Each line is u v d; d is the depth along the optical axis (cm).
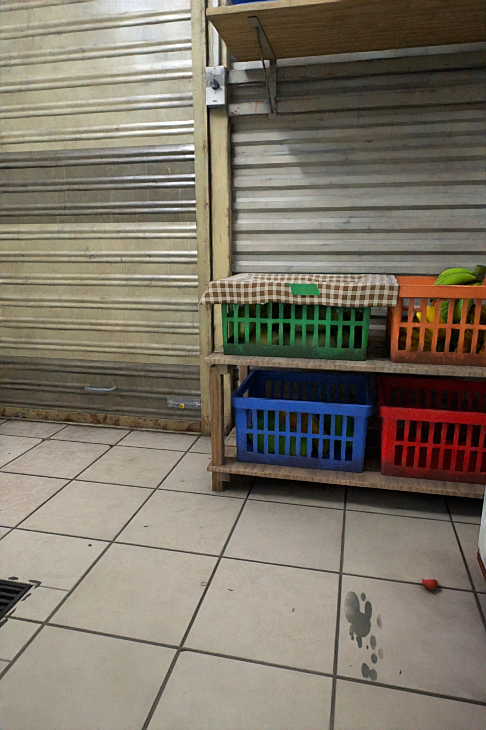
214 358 146.9
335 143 172.3
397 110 164.9
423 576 118.3
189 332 197.6
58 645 98.4
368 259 179.2
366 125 168.4
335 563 123.1
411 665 93.4
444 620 104.5
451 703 85.8
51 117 192.2
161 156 185.5
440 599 110.6
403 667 93.0
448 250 171.5
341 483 147.2
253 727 81.7
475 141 162.9
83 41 183.5
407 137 166.7
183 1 172.8
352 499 153.7
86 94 187.1
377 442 174.2
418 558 125.0
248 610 107.6
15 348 218.1
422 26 140.2
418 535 134.7
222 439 154.7
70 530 137.7
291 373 182.7
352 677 90.9
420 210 171.5
